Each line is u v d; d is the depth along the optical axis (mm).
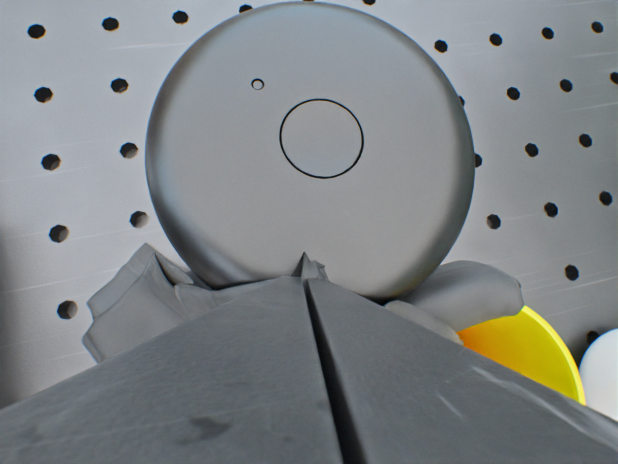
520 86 301
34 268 233
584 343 268
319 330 52
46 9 265
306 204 111
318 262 101
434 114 122
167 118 111
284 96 116
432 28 301
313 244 109
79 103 255
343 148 116
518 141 292
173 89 113
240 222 107
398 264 111
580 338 268
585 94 308
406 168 117
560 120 300
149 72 265
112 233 242
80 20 266
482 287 130
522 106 298
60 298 231
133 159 253
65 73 258
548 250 278
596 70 314
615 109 309
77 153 249
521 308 131
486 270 142
